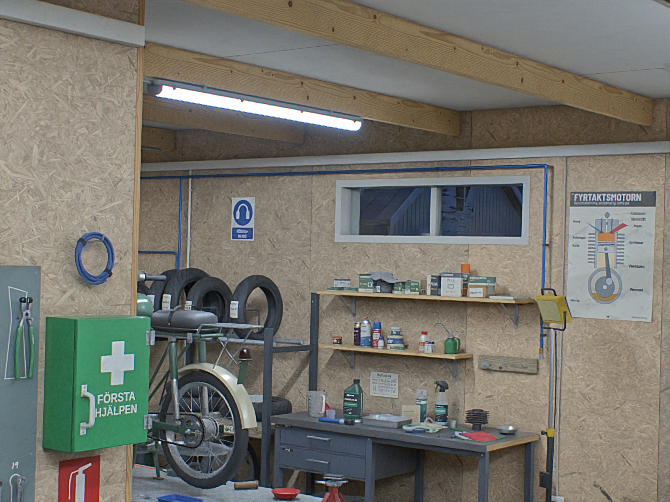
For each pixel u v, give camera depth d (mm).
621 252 6348
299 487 7679
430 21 4402
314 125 7666
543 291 6576
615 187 6381
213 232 8196
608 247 6394
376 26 4220
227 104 5354
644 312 6261
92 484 3349
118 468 3431
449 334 6872
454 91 6187
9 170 3106
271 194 7879
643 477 6250
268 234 7887
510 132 6782
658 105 6242
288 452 7000
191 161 8285
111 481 3410
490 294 6686
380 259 7323
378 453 6732
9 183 3106
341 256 7509
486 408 6841
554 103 6546
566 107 6569
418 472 7047
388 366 7269
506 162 6794
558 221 6584
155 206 8554
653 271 6240
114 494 3420
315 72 5677
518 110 6753
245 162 7973
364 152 7415
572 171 6539
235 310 7347
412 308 7169
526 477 6606
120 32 3355
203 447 5625
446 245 7030
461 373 6948
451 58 4631
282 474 7069
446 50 4600
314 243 7645
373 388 7327
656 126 6247
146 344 3326
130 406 3284
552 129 6619
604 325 6403
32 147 3164
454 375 6971
